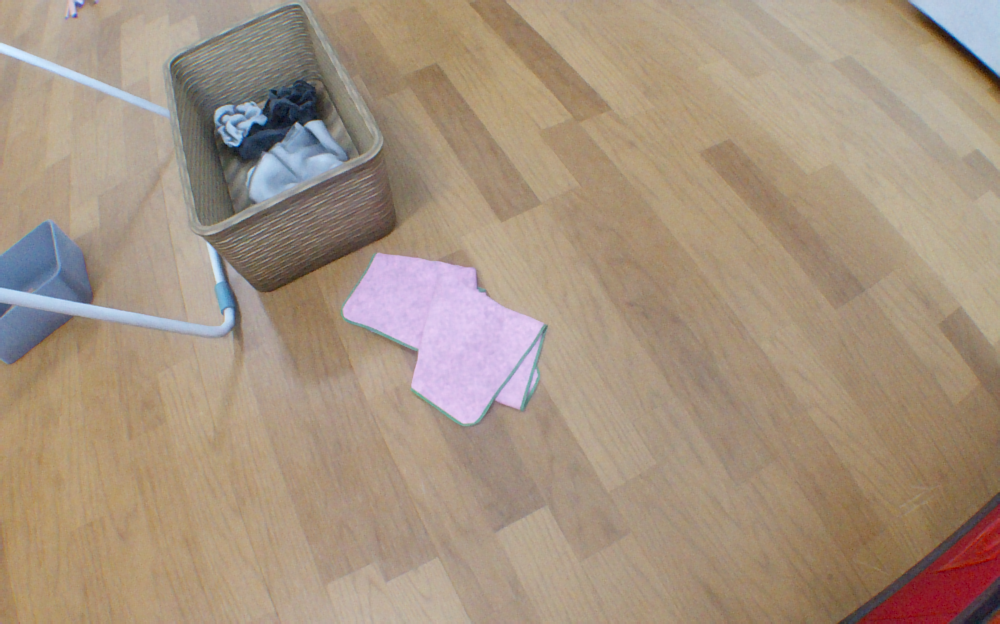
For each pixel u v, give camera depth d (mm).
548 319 750
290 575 612
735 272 771
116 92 837
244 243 679
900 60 992
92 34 1192
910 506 610
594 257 791
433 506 646
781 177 848
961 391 671
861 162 861
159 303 791
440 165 881
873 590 569
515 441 678
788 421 671
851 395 681
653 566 604
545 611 588
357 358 736
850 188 835
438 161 885
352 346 744
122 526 637
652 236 803
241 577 610
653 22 1039
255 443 687
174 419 705
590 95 942
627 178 854
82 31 1210
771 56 988
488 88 960
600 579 601
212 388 724
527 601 593
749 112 916
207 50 842
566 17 1053
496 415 694
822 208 818
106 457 681
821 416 671
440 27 1054
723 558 603
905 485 622
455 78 977
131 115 1006
